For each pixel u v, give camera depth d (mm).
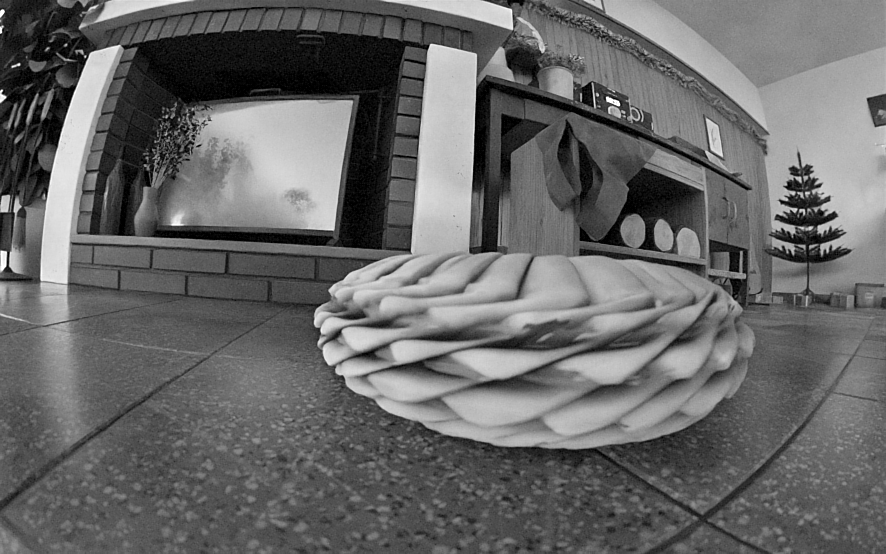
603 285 149
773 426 152
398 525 109
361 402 240
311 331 498
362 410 225
